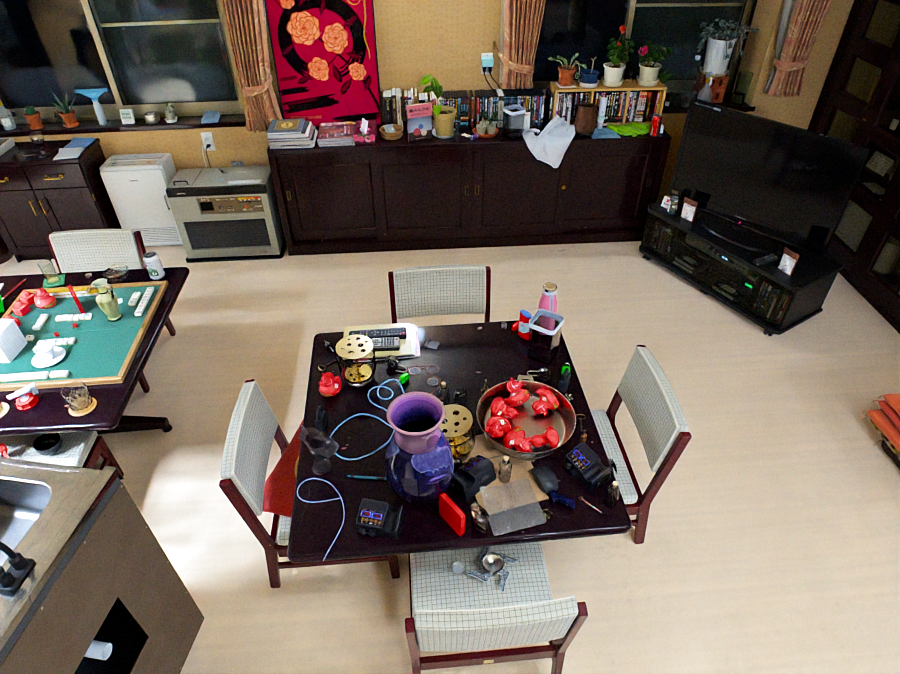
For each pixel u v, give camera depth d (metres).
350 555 1.661
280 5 3.310
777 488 2.497
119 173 3.643
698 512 2.412
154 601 1.687
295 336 3.286
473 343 2.342
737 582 2.181
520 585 1.854
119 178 3.663
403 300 2.658
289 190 3.662
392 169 3.604
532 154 3.593
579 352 3.170
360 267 3.809
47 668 1.286
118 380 2.170
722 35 3.690
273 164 3.511
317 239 3.896
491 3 3.405
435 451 1.619
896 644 1.998
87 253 2.929
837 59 3.676
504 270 3.773
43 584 1.259
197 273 3.771
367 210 3.799
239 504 1.829
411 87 3.678
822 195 2.963
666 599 2.135
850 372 3.037
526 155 3.595
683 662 1.968
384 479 1.841
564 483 1.832
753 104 3.892
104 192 3.762
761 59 3.740
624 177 3.774
